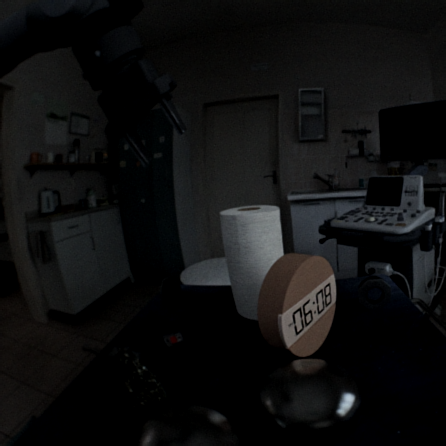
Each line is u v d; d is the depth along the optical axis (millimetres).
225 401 207
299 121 2500
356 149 2665
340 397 187
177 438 97
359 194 2220
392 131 1629
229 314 426
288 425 156
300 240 2295
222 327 377
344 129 2714
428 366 282
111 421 108
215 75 2343
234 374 261
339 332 388
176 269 2028
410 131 1547
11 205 612
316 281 344
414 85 2829
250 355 311
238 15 2055
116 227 1746
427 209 1351
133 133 239
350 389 201
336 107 2678
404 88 2808
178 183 2071
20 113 614
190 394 201
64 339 731
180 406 136
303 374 210
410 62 2788
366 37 2645
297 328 295
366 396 238
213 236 2644
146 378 146
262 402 179
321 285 358
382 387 252
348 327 403
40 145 884
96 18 116
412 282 1304
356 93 2703
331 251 2364
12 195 615
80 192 1487
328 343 356
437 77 2720
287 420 159
